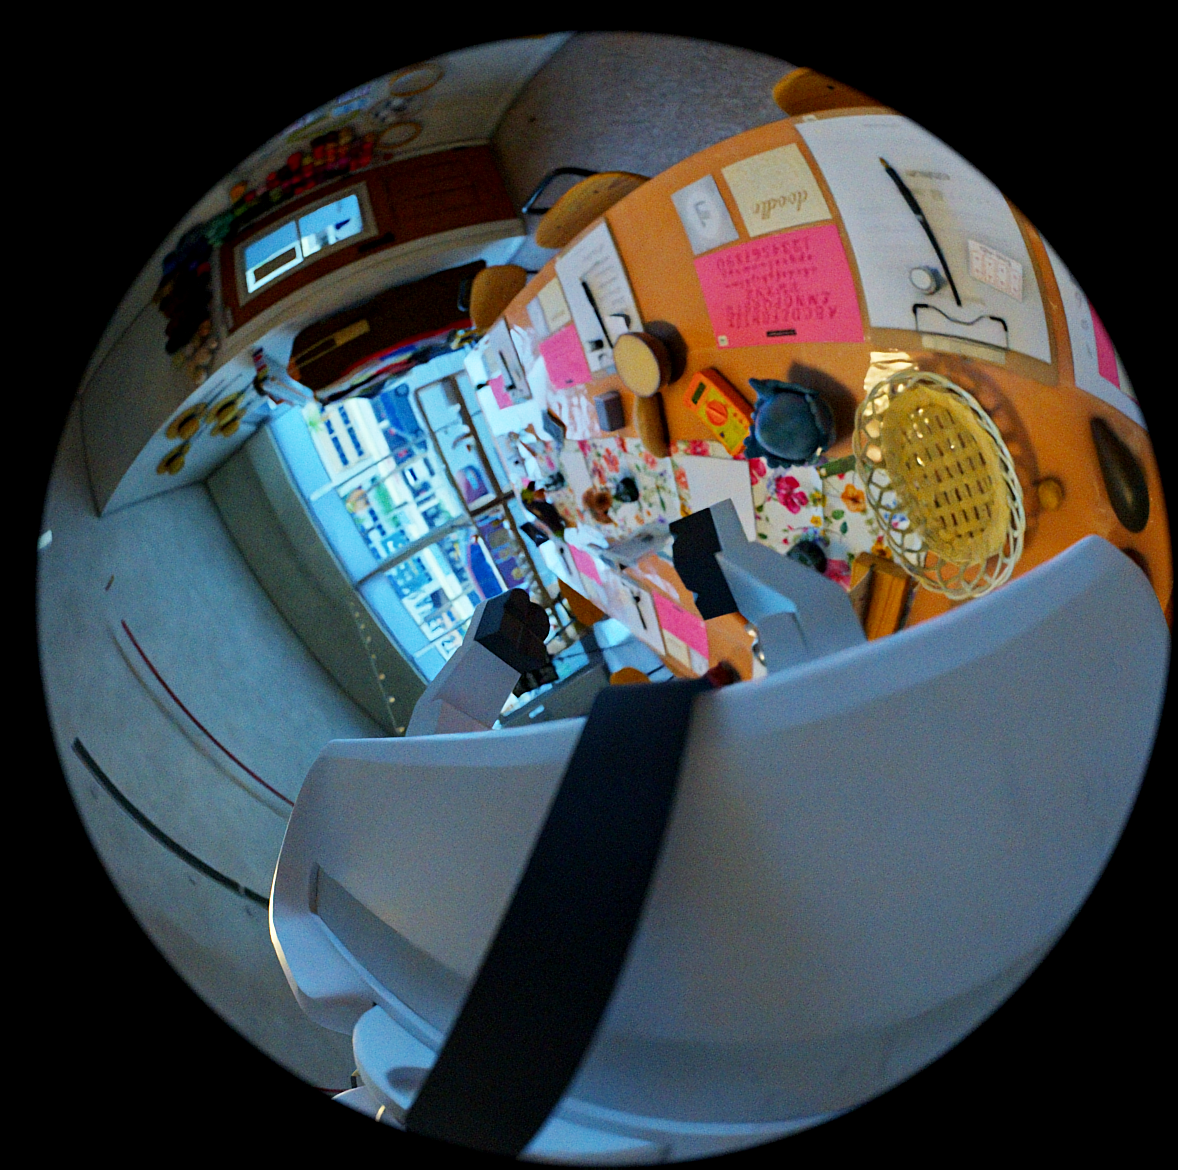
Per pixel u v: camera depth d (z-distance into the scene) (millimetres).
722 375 473
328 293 1025
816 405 314
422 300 1478
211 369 753
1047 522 148
